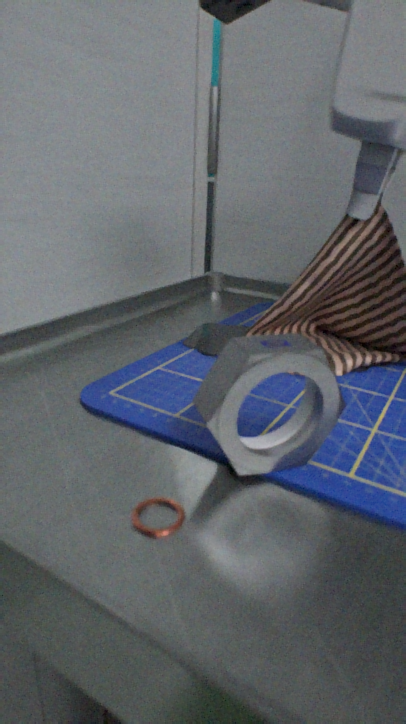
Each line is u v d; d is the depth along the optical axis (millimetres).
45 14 397
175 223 631
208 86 617
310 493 204
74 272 493
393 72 208
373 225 325
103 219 512
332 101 224
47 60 408
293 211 614
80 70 441
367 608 150
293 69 562
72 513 187
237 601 151
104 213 511
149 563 164
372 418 265
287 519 188
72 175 461
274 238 642
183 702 117
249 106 609
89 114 462
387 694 125
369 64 212
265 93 591
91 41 444
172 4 528
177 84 568
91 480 207
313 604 151
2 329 432
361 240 330
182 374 314
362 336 361
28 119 406
